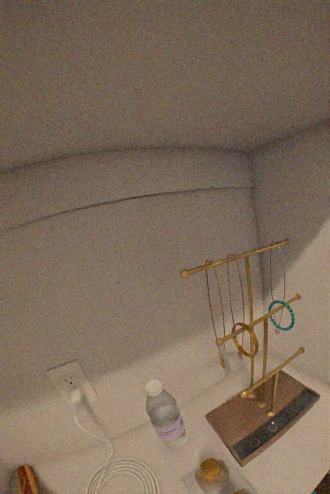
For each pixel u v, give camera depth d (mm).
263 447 275
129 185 291
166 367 414
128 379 375
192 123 230
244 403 391
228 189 405
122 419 387
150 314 372
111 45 80
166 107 180
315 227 321
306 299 390
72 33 61
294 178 322
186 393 460
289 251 398
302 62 100
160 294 374
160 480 268
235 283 463
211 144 320
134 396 390
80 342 318
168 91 150
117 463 308
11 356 262
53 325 291
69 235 281
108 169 270
